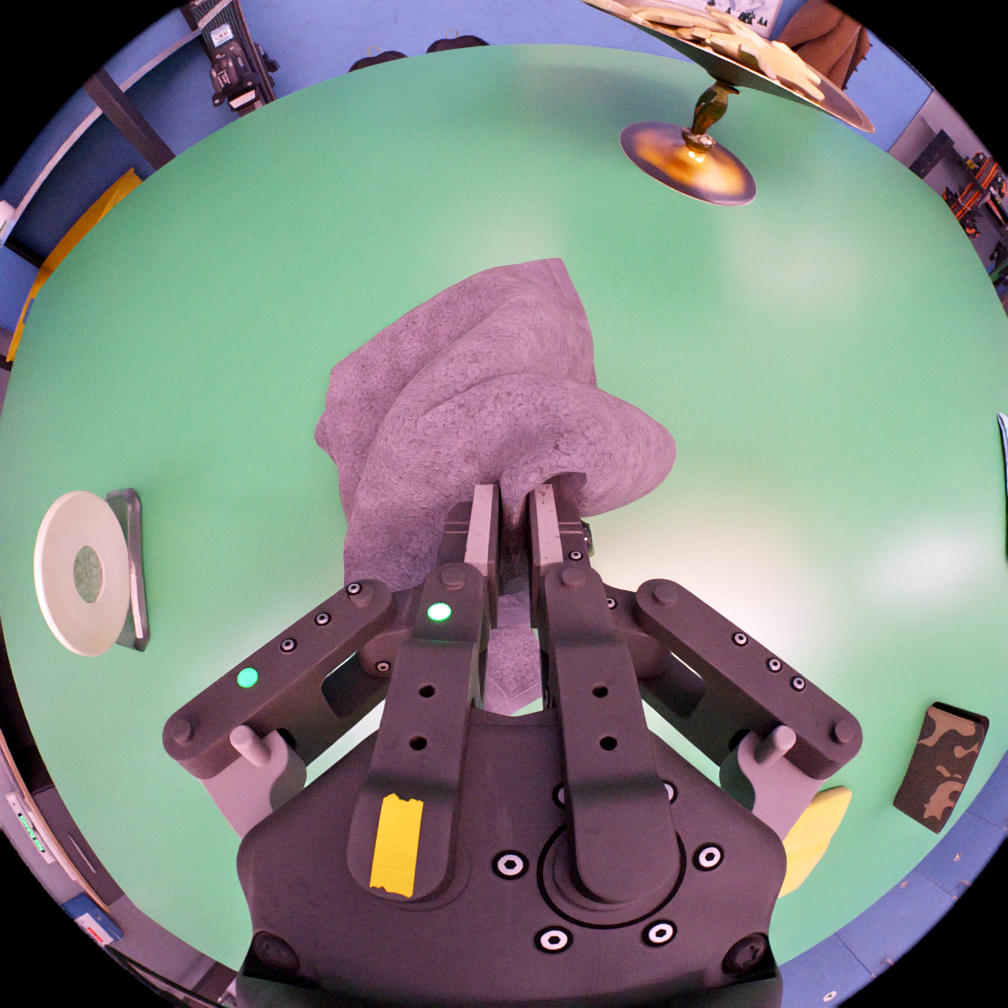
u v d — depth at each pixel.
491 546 0.097
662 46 0.431
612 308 0.212
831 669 0.193
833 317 0.209
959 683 0.180
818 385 0.206
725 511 0.203
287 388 0.214
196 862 0.189
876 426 0.203
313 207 0.226
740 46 0.057
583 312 0.204
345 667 0.089
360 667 0.089
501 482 0.117
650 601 0.080
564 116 0.228
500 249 0.217
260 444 0.212
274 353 0.217
